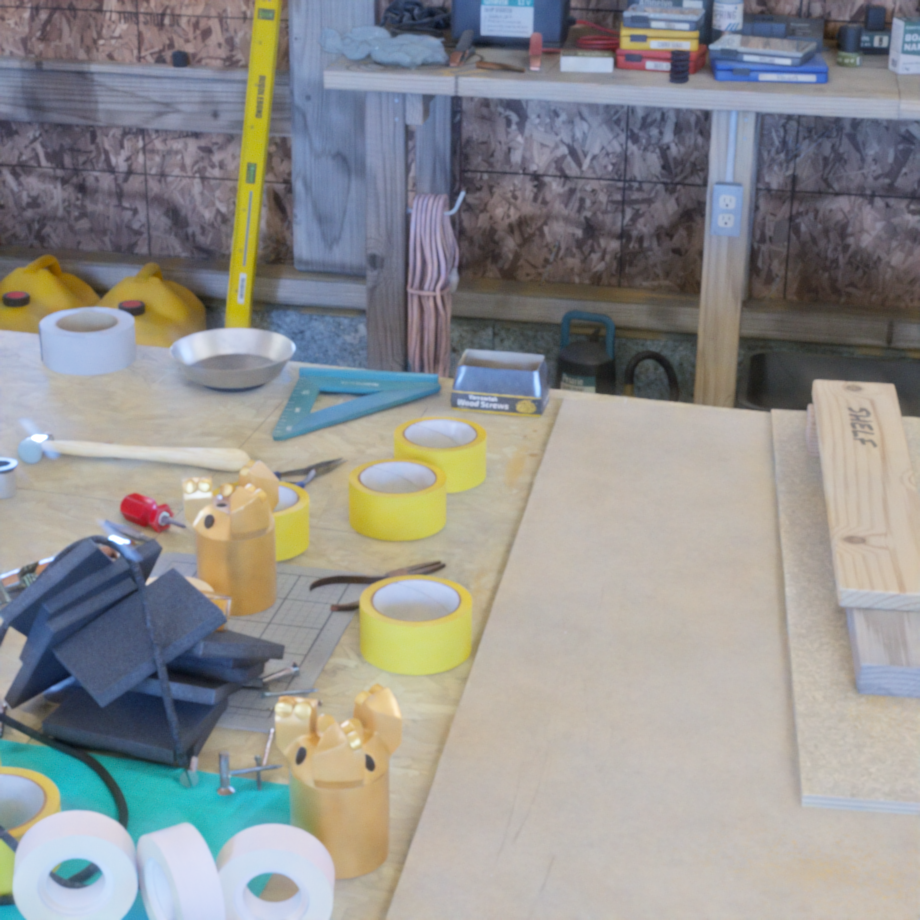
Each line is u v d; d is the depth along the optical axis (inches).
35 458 82.45
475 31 168.12
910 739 61.19
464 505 79.32
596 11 178.09
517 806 58.14
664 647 67.43
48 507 78.56
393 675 66.29
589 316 172.94
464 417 88.24
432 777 60.41
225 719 63.17
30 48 189.38
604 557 73.96
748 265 183.34
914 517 71.82
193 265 193.06
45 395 90.03
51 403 89.11
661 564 73.47
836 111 153.55
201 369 89.06
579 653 66.94
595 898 53.95
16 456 83.35
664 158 182.33
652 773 59.94
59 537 75.98
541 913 53.29
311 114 184.37
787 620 68.86
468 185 186.82
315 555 74.83
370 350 170.44
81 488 80.34
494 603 70.31
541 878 54.79
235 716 63.36
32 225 196.77
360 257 189.17
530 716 62.99
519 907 53.52
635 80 157.72
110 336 92.33
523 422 87.79
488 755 60.76
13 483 79.28
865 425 79.70
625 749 61.21
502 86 157.59
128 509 76.82
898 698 63.55
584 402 88.90
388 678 66.10
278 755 61.47
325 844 54.89
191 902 50.42
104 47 187.98
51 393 90.28
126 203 193.97
